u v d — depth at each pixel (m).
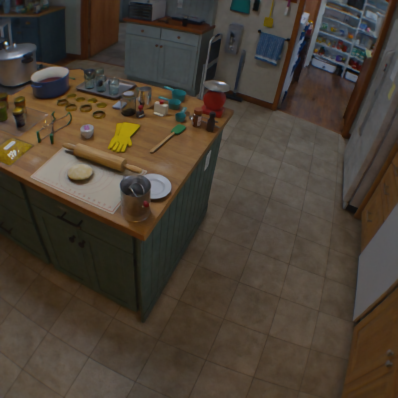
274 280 2.166
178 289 2.031
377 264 1.826
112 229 1.280
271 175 2.990
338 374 1.674
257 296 2.060
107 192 1.288
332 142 3.632
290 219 2.611
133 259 1.377
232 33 3.503
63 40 4.346
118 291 1.681
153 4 3.178
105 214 1.207
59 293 1.865
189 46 3.401
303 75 5.193
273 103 3.899
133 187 1.225
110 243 1.359
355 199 2.655
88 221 1.320
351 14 4.704
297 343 1.830
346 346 1.823
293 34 3.216
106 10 4.444
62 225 1.449
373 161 2.357
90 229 1.355
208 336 1.819
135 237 1.286
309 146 3.471
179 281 2.075
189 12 3.494
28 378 1.423
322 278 2.216
